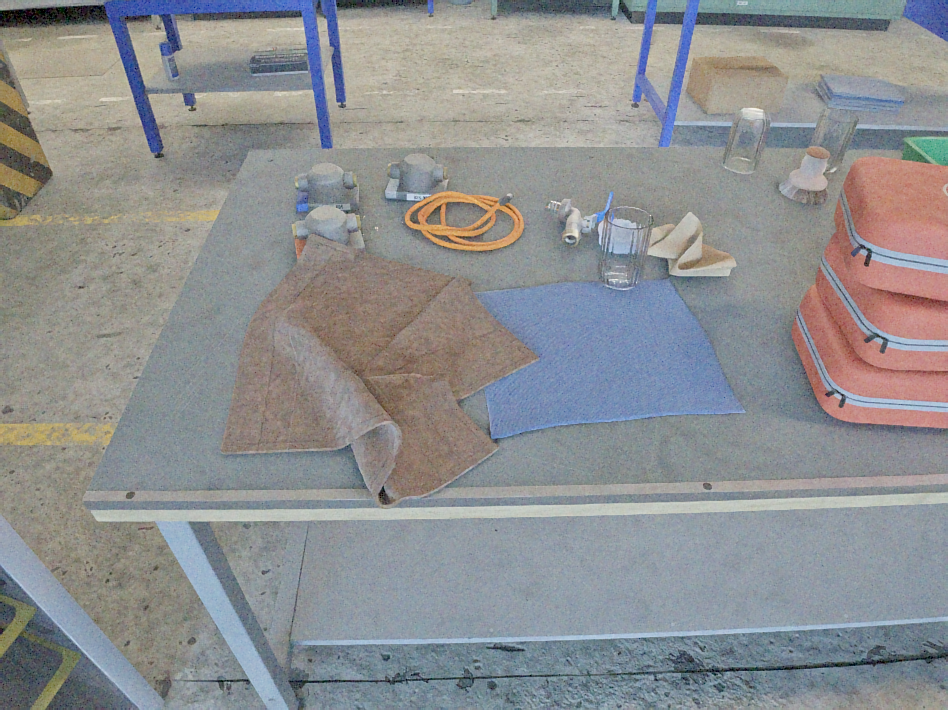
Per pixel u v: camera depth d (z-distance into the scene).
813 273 0.960
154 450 0.713
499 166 1.197
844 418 0.734
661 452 0.714
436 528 1.400
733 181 1.164
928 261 0.609
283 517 0.690
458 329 0.847
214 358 0.821
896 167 0.700
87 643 1.029
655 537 1.384
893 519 1.411
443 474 0.687
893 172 0.689
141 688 1.195
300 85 2.866
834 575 1.315
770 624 1.241
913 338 0.646
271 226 1.046
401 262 0.973
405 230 1.037
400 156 1.225
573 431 0.736
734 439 0.728
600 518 1.419
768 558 1.346
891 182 0.668
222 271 0.957
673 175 1.177
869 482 0.683
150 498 0.666
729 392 0.779
